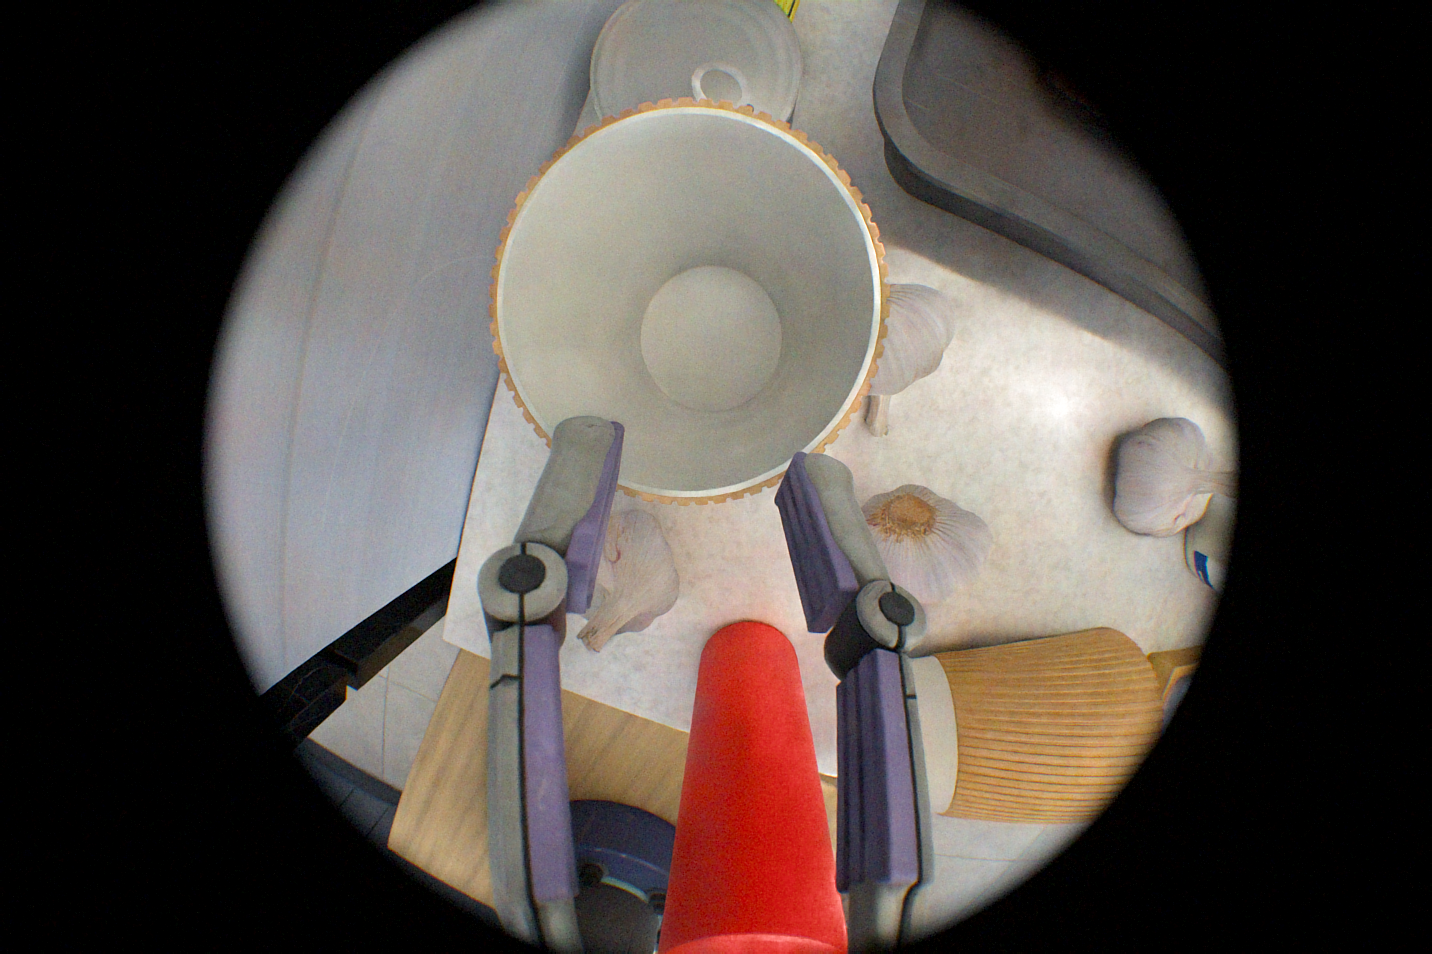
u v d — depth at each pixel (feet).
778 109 0.543
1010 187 0.474
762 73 0.532
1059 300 0.681
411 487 0.617
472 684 1.081
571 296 0.482
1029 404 0.716
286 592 0.427
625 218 0.475
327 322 0.384
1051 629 0.792
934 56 0.611
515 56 0.469
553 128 0.620
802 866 0.381
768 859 0.380
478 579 0.189
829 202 0.366
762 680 0.648
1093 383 0.704
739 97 0.542
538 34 0.485
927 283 0.689
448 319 0.570
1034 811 0.547
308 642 0.481
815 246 0.443
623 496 0.778
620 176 0.403
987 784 0.563
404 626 0.726
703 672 0.729
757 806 0.439
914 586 0.611
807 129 0.652
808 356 0.539
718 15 0.515
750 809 0.435
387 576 0.622
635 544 0.667
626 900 0.972
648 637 0.829
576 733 1.093
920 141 0.470
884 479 0.752
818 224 0.408
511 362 0.379
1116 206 0.638
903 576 0.614
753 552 0.787
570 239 0.432
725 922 0.322
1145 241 0.645
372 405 0.487
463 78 0.412
